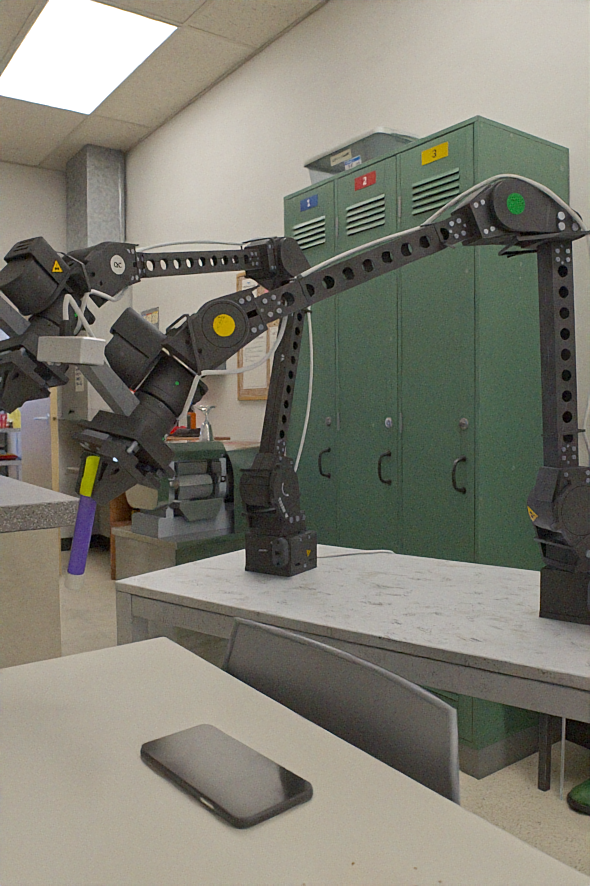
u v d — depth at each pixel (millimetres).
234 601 1057
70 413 4884
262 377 3542
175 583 1169
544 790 1905
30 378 784
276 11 3129
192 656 851
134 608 1163
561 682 759
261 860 457
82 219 4774
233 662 824
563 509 902
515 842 472
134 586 1158
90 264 862
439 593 1091
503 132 1952
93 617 3606
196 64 3624
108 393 731
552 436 933
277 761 592
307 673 751
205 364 764
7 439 8986
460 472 1987
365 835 484
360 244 2295
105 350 748
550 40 2169
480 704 1969
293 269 1220
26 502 1048
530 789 1922
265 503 1214
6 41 3335
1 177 4983
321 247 2460
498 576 1196
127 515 4455
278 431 1237
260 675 797
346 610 1004
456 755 556
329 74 3055
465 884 430
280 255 1190
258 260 1181
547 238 900
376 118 2825
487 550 1962
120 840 479
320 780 560
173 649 876
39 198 5144
